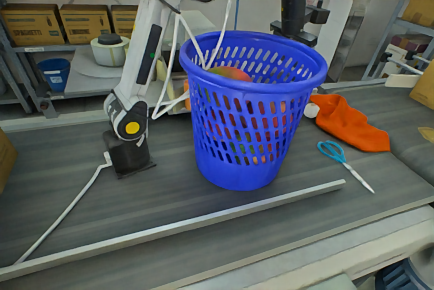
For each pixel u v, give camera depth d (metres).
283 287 0.390
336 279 0.411
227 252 0.423
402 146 0.705
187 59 0.383
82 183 0.511
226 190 0.526
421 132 0.754
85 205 0.471
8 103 1.850
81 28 1.727
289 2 0.548
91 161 0.560
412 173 0.610
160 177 0.540
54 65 1.987
